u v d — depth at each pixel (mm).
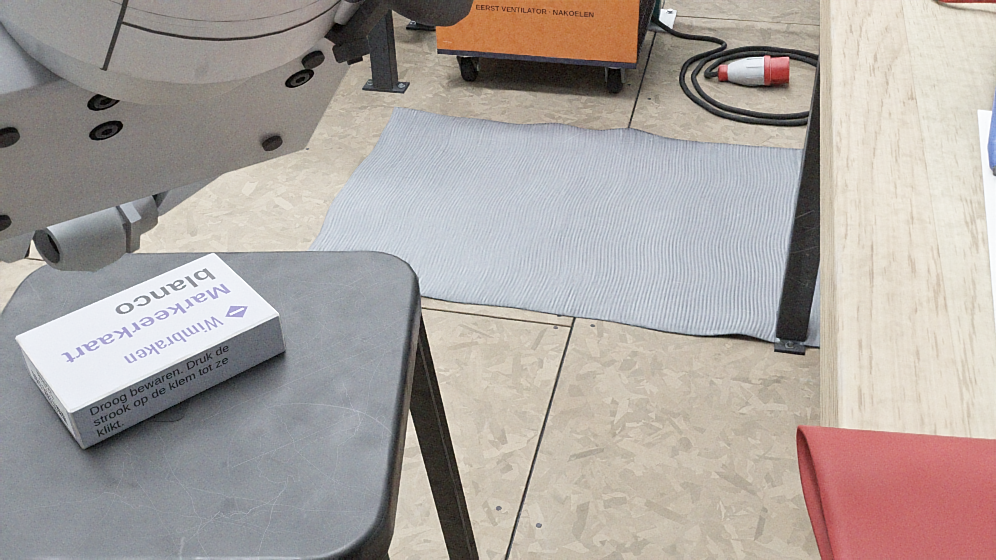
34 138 248
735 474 1447
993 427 322
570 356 1648
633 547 1355
